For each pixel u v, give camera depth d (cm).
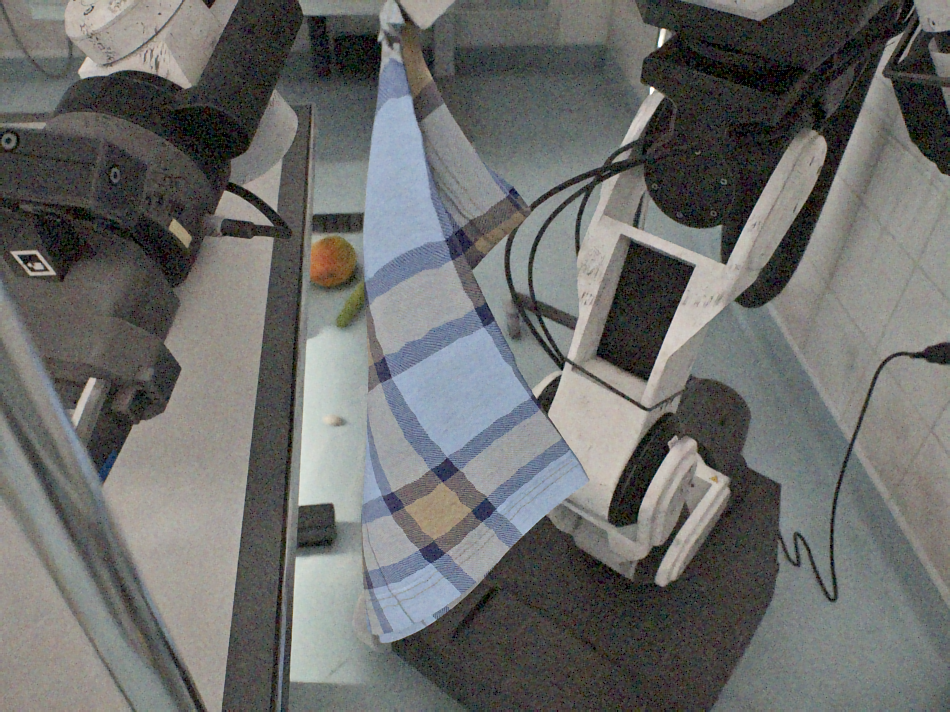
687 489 92.0
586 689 113.4
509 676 114.5
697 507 119.2
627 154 79.9
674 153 74.5
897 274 142.1
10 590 55.3
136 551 57.8
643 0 67.7
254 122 40.0
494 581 126.4
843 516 160.3
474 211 37.7
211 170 40.6
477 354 38.9
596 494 87.0
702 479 123.4
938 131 40.6
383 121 32.6
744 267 75.5
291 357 73.3
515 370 40.2
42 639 52.7
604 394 84.2
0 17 276.6
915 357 128.0
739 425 132.8
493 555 45.7
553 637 119.1
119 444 35.0
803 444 174.2
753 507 140.3
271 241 86.4
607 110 290.1
